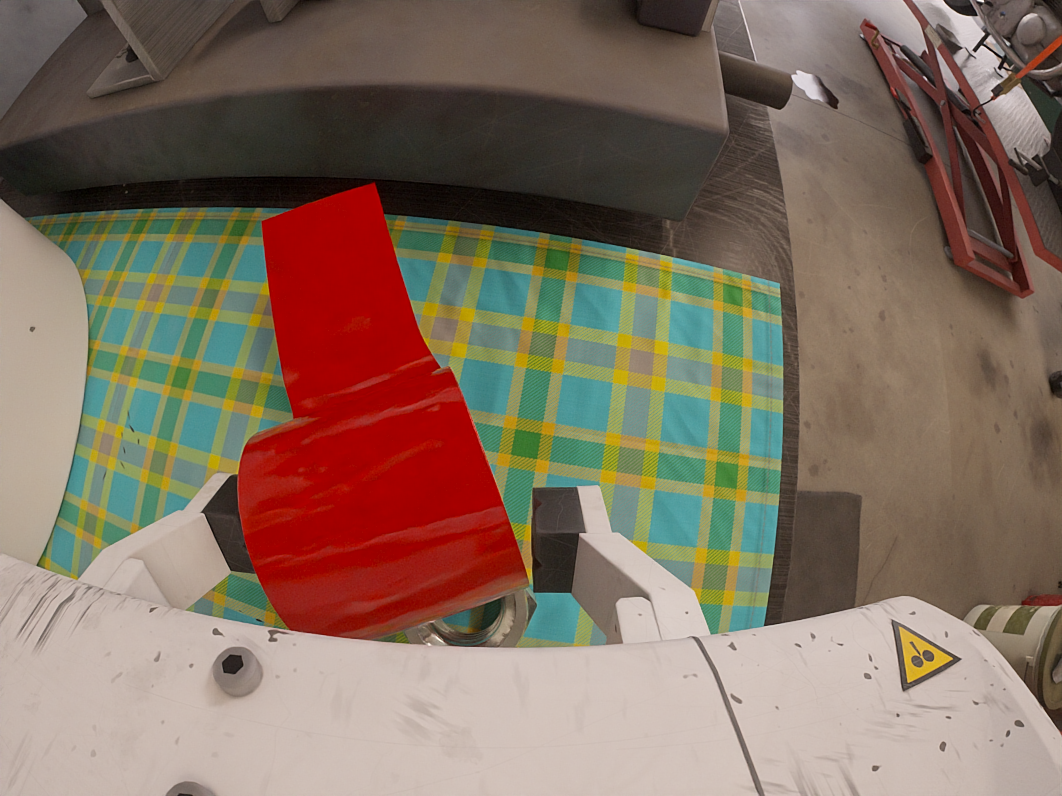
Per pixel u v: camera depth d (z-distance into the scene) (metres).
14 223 0.141
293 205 0.217
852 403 1.146
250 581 0.167
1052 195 0.875
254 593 0.166
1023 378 1.203
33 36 0.199
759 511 0.181
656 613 0.064
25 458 0.139
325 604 0.077
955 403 1.160
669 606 0.065
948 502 1.074
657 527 0.179
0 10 0.146
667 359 0.198
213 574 0.083
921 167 1.449
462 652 0.051
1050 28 0.615
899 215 1.353
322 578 0.076
